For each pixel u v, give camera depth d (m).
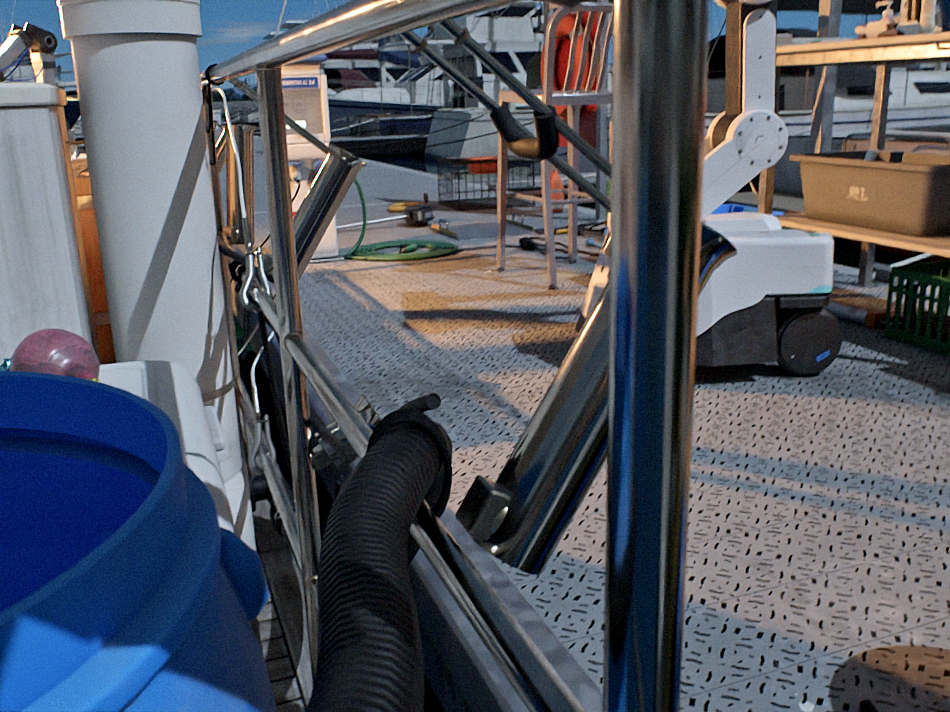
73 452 0.460
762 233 2.325
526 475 0.504
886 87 3.220
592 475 0.509
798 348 2.329
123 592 0.277
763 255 2.252
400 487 0.456
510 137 0.483
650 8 0.222
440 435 0.540
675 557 0.267
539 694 0.365
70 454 0.460
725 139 2.346
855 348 2.611
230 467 1.385
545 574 1.431
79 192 1.676
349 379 2.460
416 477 0.479
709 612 1.312
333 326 3.042
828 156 3.150
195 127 1.247
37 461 0.468
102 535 0.487
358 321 3.104
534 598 1.364
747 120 2.304
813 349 2.333
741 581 1.392
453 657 1.325
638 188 0.236
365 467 0.468
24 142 1.073
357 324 3.060
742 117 2.307
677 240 0.238
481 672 1.209
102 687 0.255
